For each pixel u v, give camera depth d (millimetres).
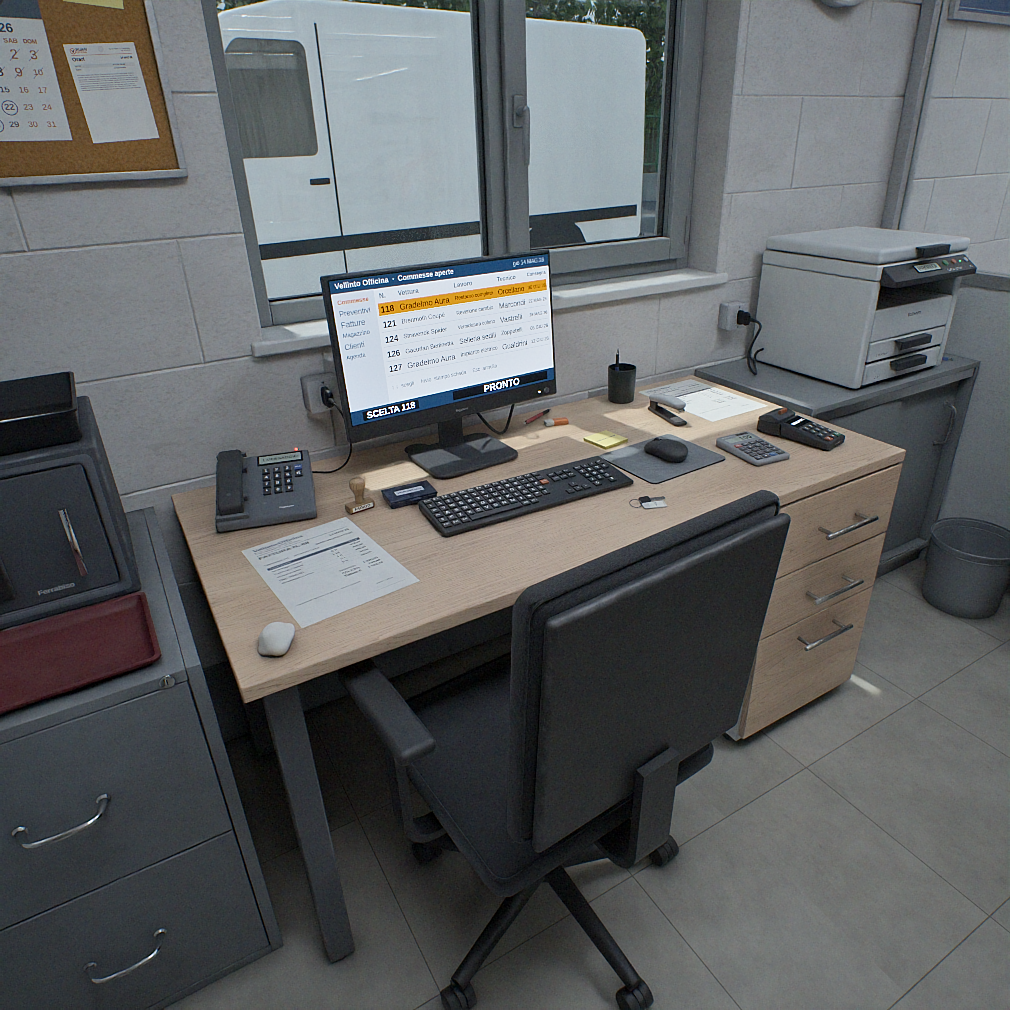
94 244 1321
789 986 1305
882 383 2077
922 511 2514
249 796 1720
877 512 1692
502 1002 1294
